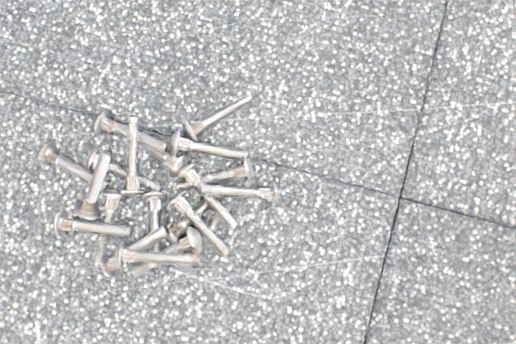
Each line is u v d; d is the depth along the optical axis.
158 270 0.471
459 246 0.472
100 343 0.463
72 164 0.471
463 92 0.490
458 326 0.464
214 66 0.494
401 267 0.470
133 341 0.463
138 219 0.476
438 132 0.485
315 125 0.486
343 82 0.491
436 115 0.487
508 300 0.466
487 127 0.486
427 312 0.465
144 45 0.496
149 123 0.487
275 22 0.499
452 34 0.497
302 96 0.490
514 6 0.500
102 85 0.492
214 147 0.475
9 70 0.494
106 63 0.494
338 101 0.489
